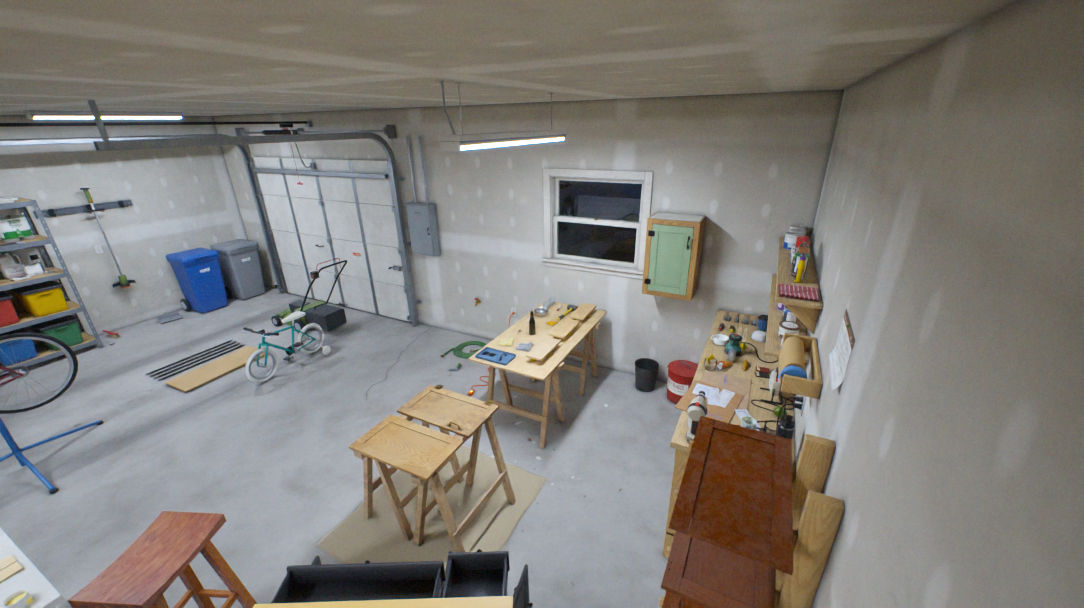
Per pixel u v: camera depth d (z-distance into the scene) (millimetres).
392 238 5538
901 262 1123
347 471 3411
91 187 5463
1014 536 520
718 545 1283
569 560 2687
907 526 810
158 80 1742
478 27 893
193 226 6503
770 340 2566
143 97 2628
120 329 5920
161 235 6177
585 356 4230
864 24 931
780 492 1447
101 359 5151
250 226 7041
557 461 3474
